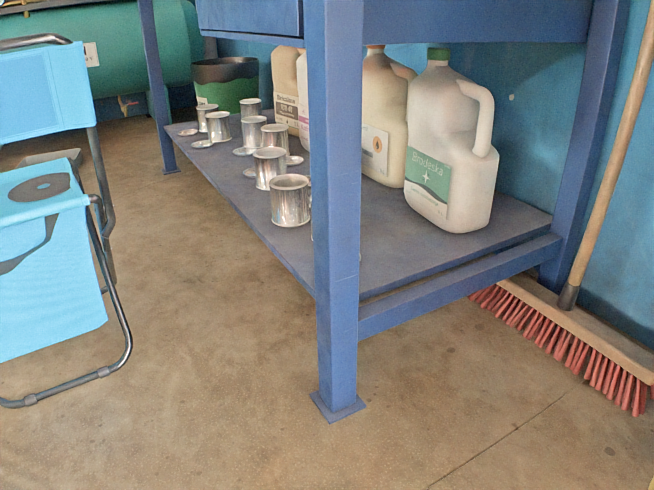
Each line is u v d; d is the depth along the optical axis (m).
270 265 1.080
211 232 1.236
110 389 0.730
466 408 0.692
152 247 1.166
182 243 1.183
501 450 0.620
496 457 0.610
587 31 0.674
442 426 0.664
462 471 0.593
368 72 0.955
